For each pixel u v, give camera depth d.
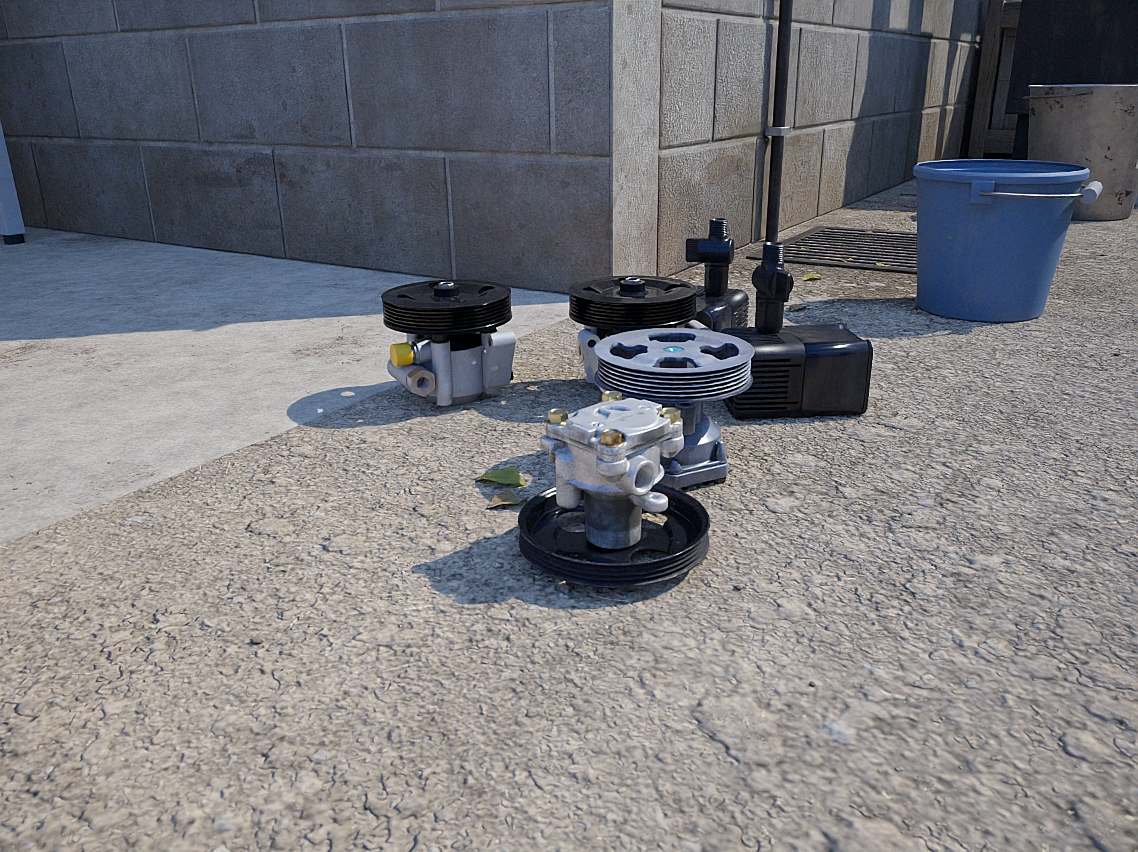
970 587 0.576
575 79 1.260
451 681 0.494
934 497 0.699
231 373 1.029
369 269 1.590
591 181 1.297
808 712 0.465
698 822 0.398
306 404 0.925
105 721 0.468
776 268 0.853
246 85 1.611
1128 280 1.408
